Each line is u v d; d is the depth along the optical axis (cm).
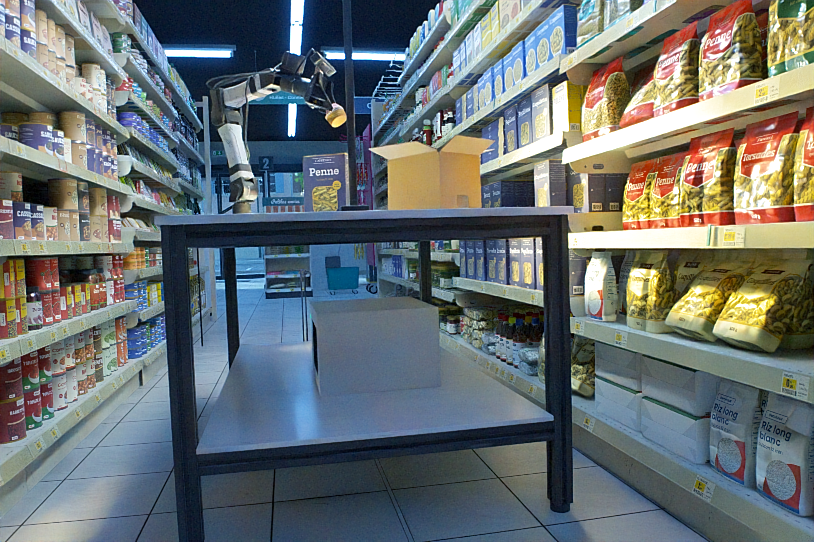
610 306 173.7
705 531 127.7
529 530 134.4
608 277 173.4
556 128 198.1
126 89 292.7
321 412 150.8
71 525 142.6
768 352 118.9
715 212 125.1
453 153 160.5
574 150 178.5
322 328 166.7
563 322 140.8
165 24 611.0
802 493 105.9
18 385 168.3
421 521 140.9
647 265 155.5
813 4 99.7
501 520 139.9
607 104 167.4
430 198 160.1
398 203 169.7
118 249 263.1
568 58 179.5
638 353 157.5
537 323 244.9
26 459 159.8
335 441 131.0
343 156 173.7
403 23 637.3
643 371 153.9
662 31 158.9
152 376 314.0
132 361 292.3
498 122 252.5
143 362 294.9
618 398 166.9
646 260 157.1
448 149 158.1
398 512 146.2
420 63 404.6
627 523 135.5
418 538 132.7
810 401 98.6
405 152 163.6
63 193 219.1
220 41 669.9
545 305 143.3
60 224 210.9
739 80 117.4
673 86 136.2
